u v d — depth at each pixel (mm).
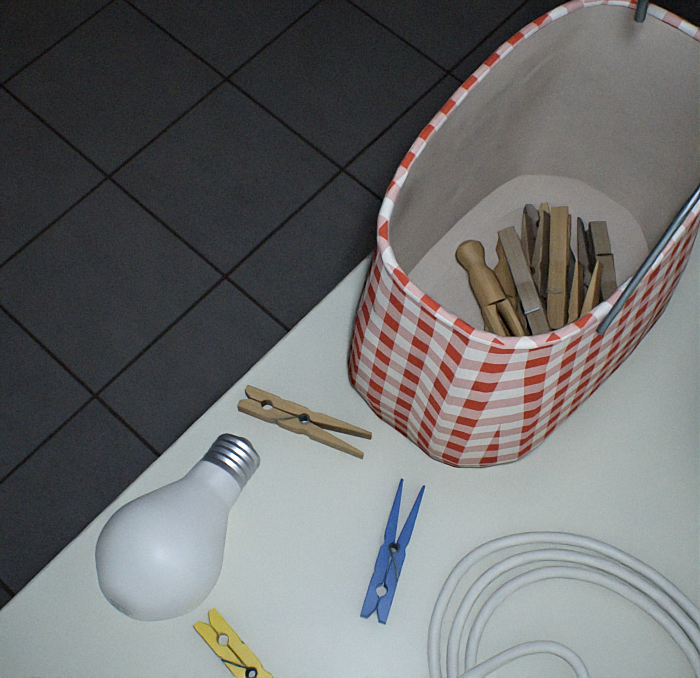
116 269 1471
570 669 493
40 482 1342
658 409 548
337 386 551
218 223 1505
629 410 548
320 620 501
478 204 590
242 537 517
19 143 1557
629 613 504
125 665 491
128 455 1358
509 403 435
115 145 1558
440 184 528
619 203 590
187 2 1674
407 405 483
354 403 547
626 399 550
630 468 535
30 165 1541
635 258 579
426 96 1604
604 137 561
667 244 404
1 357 1413
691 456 538
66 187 1526
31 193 1521
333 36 1650
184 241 1493
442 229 573
